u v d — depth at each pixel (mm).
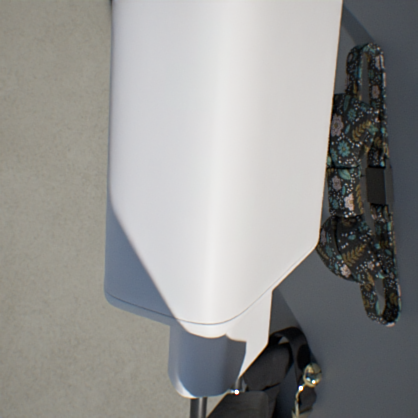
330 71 133
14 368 572
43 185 653
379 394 400
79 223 650
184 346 118
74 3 762
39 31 728
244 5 91
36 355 583
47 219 640
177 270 99
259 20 94
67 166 672
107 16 772
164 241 99
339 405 441
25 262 614
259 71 96
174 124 95
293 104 113
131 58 97
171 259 99
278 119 106
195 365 119
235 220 98
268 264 113
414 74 336
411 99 340
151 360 620
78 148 685
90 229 652
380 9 351
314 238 141
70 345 598
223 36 91
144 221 100
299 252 130
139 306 104
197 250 97
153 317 104
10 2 730
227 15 90
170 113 95
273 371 469
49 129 682
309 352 465
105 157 692
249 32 93
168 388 615
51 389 576
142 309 104
